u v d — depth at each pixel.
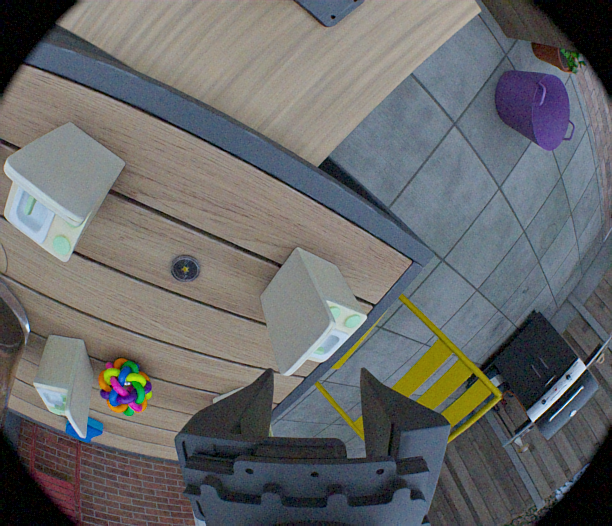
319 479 0.080
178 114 0.257
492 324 2.196
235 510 0.075
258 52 0.297
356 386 2.060
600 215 1.985
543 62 0.992
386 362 1.979
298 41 0.299
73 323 0.349
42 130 0.209
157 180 0.289
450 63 0.957
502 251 1.695
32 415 0.439
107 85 0.215
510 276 1.886
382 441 0.114
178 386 0.476
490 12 0.812
